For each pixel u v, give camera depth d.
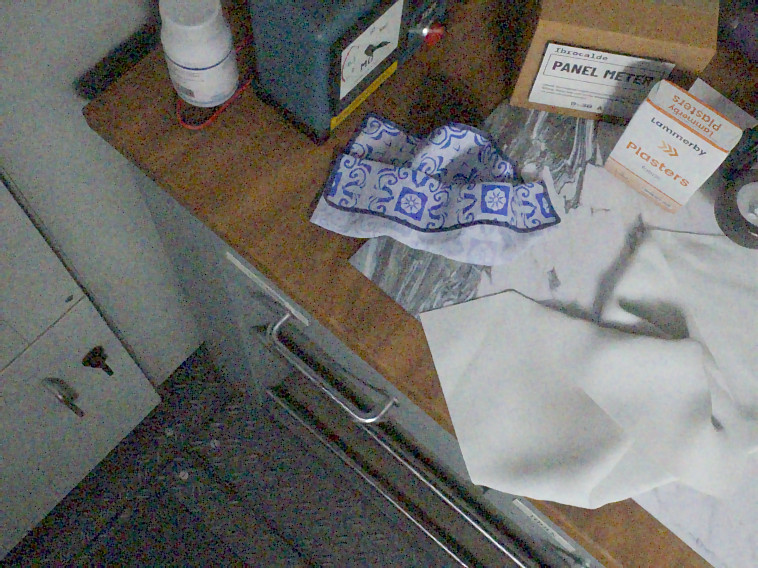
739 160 0.705
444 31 0.761
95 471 1.463
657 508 0.634
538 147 0.727
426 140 0.696
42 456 1.178
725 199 0.675
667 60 0.654
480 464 0.634
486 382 0.654
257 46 0.653
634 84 0.681
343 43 0.601
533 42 0.659
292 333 1.153
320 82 0.633
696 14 0.649
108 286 1.044
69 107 0.755
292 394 1.442
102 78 0.764
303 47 0.604
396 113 0.729
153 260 1.096
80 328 1.007
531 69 0.689
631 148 0.680
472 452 0.638
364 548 1.458
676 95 0.630
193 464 1.480
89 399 1.174
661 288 0.685
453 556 1.324
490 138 0.692
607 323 0.669
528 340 0.667
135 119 0.707
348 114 0.715
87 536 1.428
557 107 0.730
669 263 0.698
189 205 0.693
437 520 1.393
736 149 0.702
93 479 1.458
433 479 1.104
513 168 0.715
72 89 0.742
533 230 0.692
